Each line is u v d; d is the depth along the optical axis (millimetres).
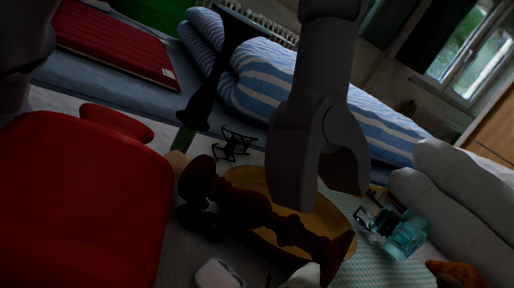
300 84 408
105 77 765
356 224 765
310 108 391
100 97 702
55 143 382
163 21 1708
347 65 407
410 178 989
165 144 649
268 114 938
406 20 3115
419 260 770
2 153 339
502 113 2449
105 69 802
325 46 398
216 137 847
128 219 347
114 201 354
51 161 358
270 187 434
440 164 939
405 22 3119
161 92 854
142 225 354
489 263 796
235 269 461
